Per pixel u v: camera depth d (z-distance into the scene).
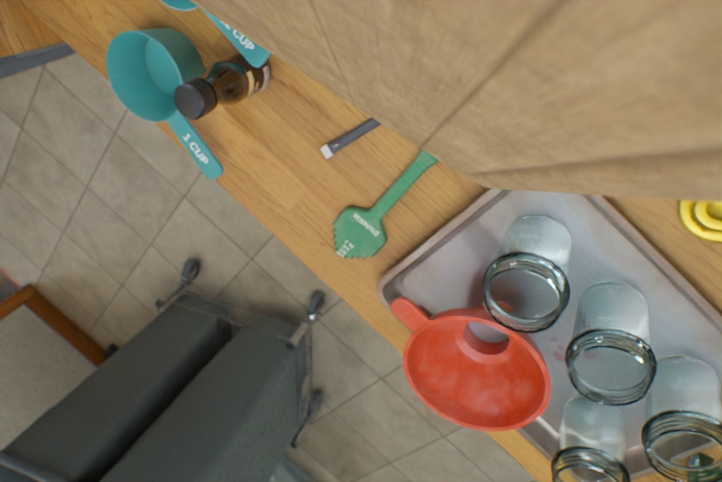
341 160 0.602
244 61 0.545
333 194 0.627
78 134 2.040
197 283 2.190
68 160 2.124
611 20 0.059
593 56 0.070
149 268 2.251
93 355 2.602
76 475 1.442
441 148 0.264
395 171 0.585
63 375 2.493
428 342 0.606
